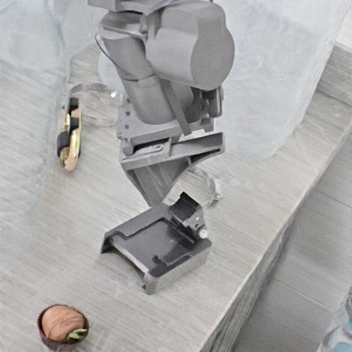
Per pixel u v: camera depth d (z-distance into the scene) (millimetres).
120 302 1013
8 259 1018
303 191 1233
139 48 870
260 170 1243
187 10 821
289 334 1716
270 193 1213
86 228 1082
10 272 1005
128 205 1129
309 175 1261
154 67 853
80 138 1167
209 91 951
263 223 1166
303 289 1651
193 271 1075
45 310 954
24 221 1066
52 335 931
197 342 999
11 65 1274
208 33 826
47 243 1050
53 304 988
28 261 1023
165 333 997
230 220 1155
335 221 1553
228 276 1083
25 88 1245
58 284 1010
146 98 907
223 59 849
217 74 848
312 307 1662
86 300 1003
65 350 944
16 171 1123
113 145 1204
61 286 1009
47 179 1126
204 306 1039
